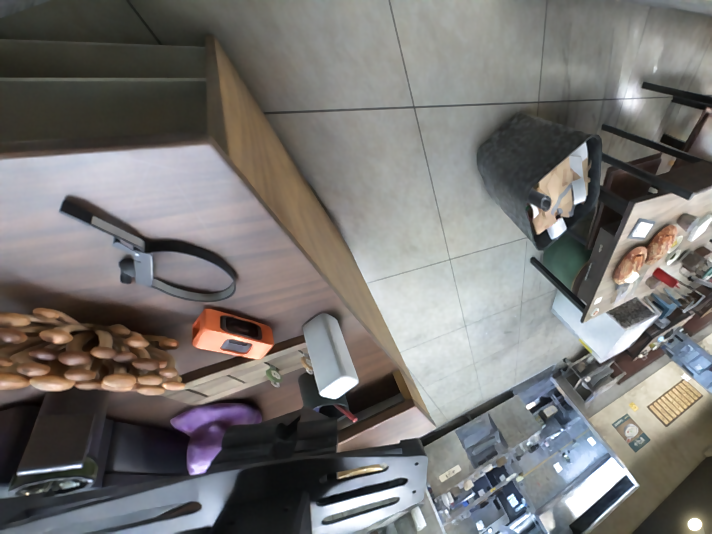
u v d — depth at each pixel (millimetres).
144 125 392
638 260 1112
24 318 199
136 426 338
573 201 973
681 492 3213
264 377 377
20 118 340
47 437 232
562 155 803
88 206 197
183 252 233
